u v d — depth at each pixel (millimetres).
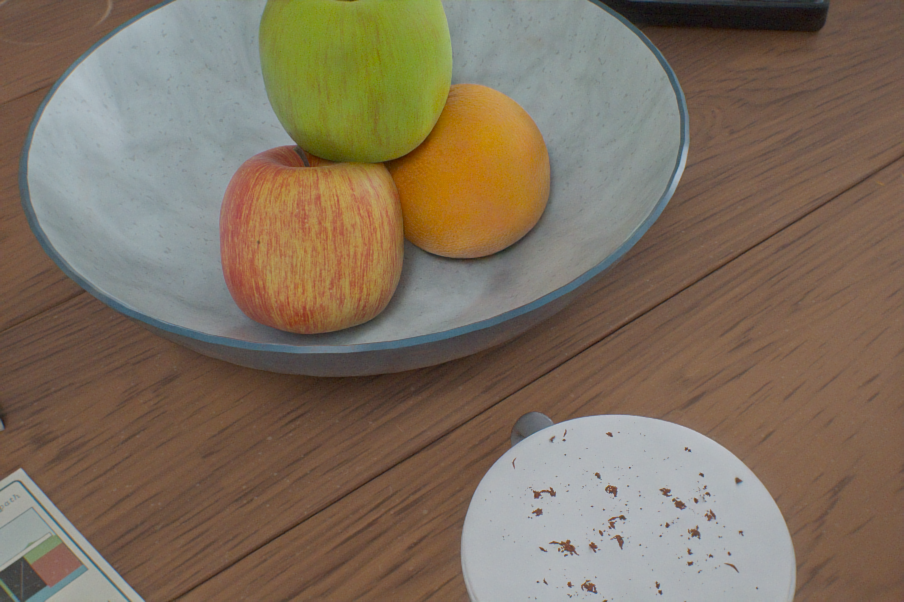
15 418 477
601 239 470
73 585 419
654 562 338
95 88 515
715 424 462
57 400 484
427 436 463
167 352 501
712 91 625
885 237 537
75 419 476
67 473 456
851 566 414
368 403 476
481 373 486
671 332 499
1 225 566
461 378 484
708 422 463
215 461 458
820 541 421
